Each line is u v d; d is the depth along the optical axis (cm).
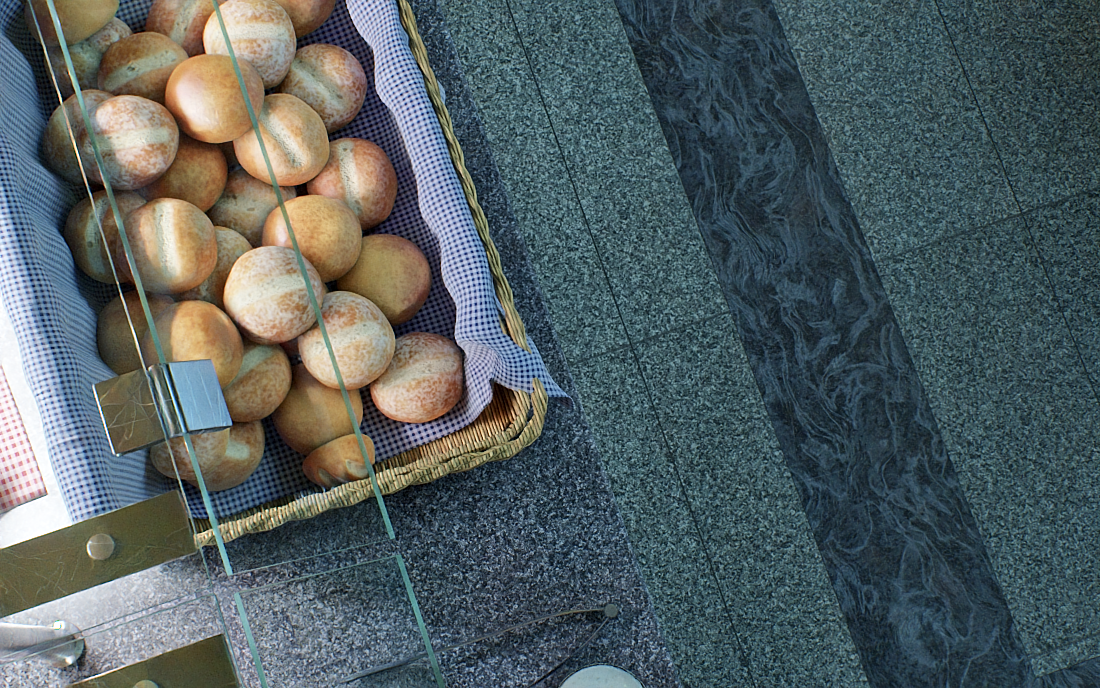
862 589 260.9
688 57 275.3
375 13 174.7
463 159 171.9
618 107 273.8
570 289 268.7
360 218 176.7
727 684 258.4
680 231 270.4
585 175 271.9
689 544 262.0
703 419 265.3
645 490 263.4
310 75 178.0
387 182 176.9
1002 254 270.0
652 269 269.3
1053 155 272.8
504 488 176.3
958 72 275.1
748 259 269.7
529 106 273.8
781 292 268.8
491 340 168.0
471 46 275.5
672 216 270.8
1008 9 276.9
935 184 271.9
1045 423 265.4
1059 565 261.7
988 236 270.5
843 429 265.1
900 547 262.1
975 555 261.9
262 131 172.5
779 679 258.6
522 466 176.7
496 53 275.3
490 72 274.7
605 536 175.5
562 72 274.8
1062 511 263.1
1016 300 268.7
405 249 175.2
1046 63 275.4
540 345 178.8
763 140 273.0
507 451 164.8
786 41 275.8
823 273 269.3
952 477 263.9
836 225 270.7
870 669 258.9
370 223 177.6
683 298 268.5
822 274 269.3
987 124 273.6
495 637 173.7
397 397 172.4
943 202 271.4
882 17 276.6
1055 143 273.1
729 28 276.2
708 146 272.8
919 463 264.3
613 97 274.1
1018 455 264.6
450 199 170.1
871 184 271.8
